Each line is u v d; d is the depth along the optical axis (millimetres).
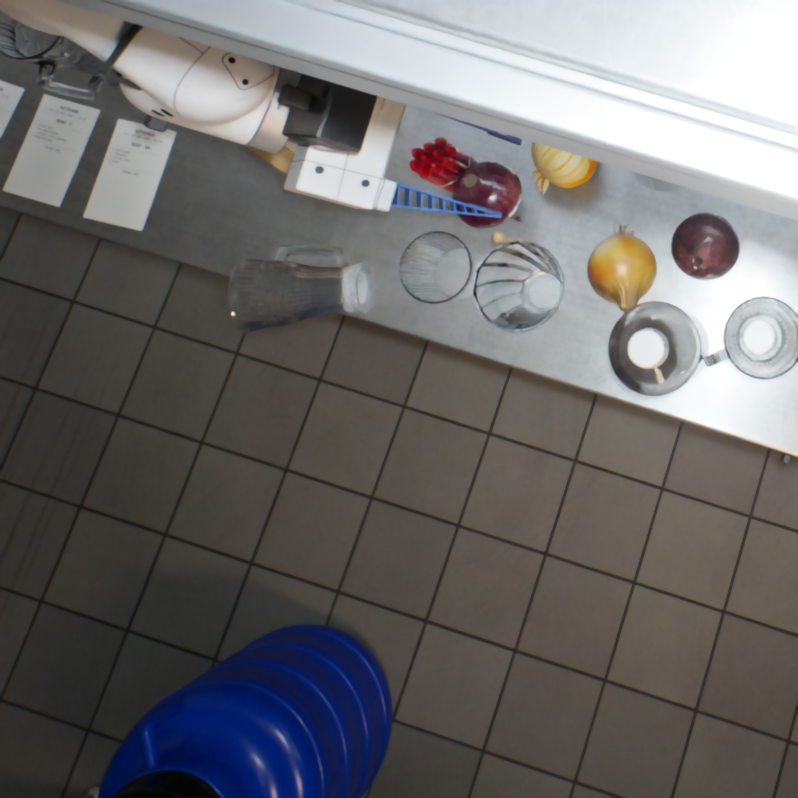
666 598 1689
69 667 1668
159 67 485
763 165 215
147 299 1797
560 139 229
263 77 524
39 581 1697
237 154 930
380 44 221
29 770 1636
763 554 1704
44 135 933
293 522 1716
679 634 1677
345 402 1758
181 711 1330
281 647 1528
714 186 228
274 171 926
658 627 1680
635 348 676
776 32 217
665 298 901
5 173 926
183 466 1736
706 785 1629
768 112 214
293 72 576
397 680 1663
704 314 898
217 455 1740
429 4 219
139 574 1699
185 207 919
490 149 930
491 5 219
